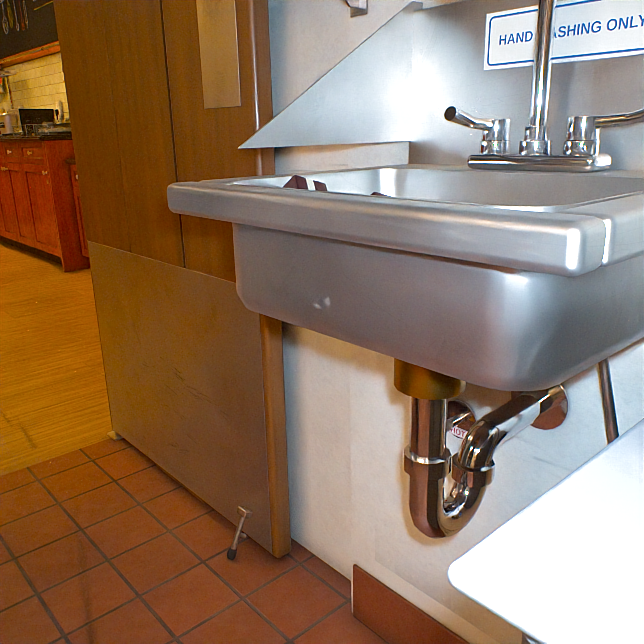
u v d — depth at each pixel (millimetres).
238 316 1244
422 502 643
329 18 1002
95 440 1919
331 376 1198
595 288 421
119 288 1662
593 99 648
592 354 441
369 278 476
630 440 279
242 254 599
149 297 1534
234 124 1116
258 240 574
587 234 313
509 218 340
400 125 817
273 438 1257
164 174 1347
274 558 1371
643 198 399
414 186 735
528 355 401
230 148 1142
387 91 788
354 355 1044
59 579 1323
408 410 976
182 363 1477
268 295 581
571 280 395
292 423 1334
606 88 636
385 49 770
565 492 241
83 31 1491
